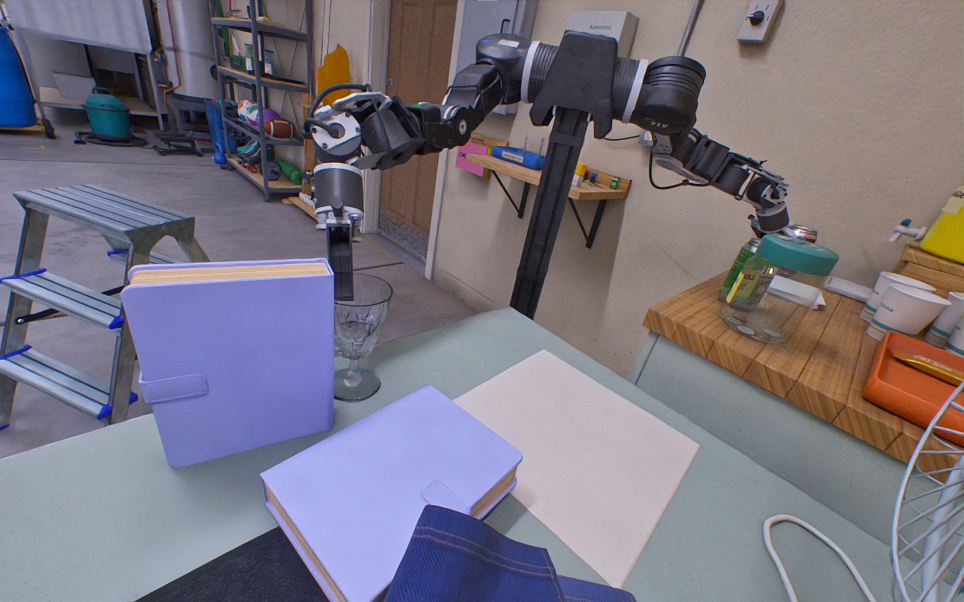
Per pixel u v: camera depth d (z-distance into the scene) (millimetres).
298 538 310
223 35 4425
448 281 2463
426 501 324
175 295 291
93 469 347
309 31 3034
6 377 1123
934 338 732
